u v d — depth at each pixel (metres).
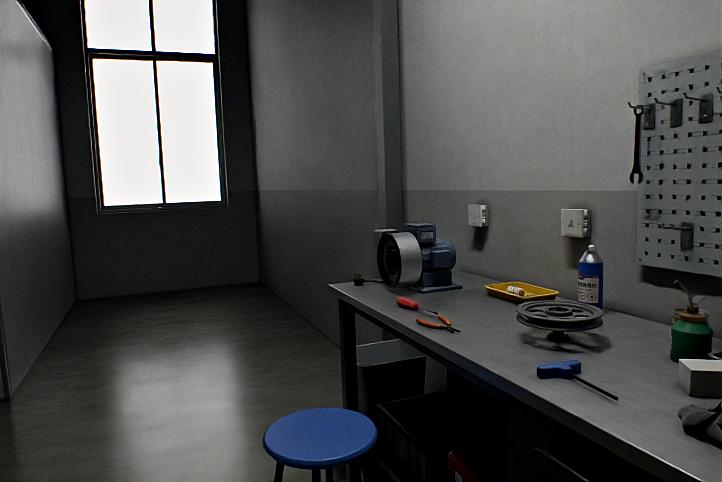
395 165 2.655
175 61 6.195
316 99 3.975
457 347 1.224
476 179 2.105
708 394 0.893
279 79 5.004
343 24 3.338
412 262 1.780
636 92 1.383
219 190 6.531
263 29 5.495
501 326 1.383
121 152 6.093
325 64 3.722
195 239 6.349
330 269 3.964
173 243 6.255
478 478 1.511
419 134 2.517
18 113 3.851
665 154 1.297
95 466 2.327
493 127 1.975
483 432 1.882
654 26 1.316
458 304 1.645
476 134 2.081
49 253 4.615
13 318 3.313
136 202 6.205
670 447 0.736
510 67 1.856
